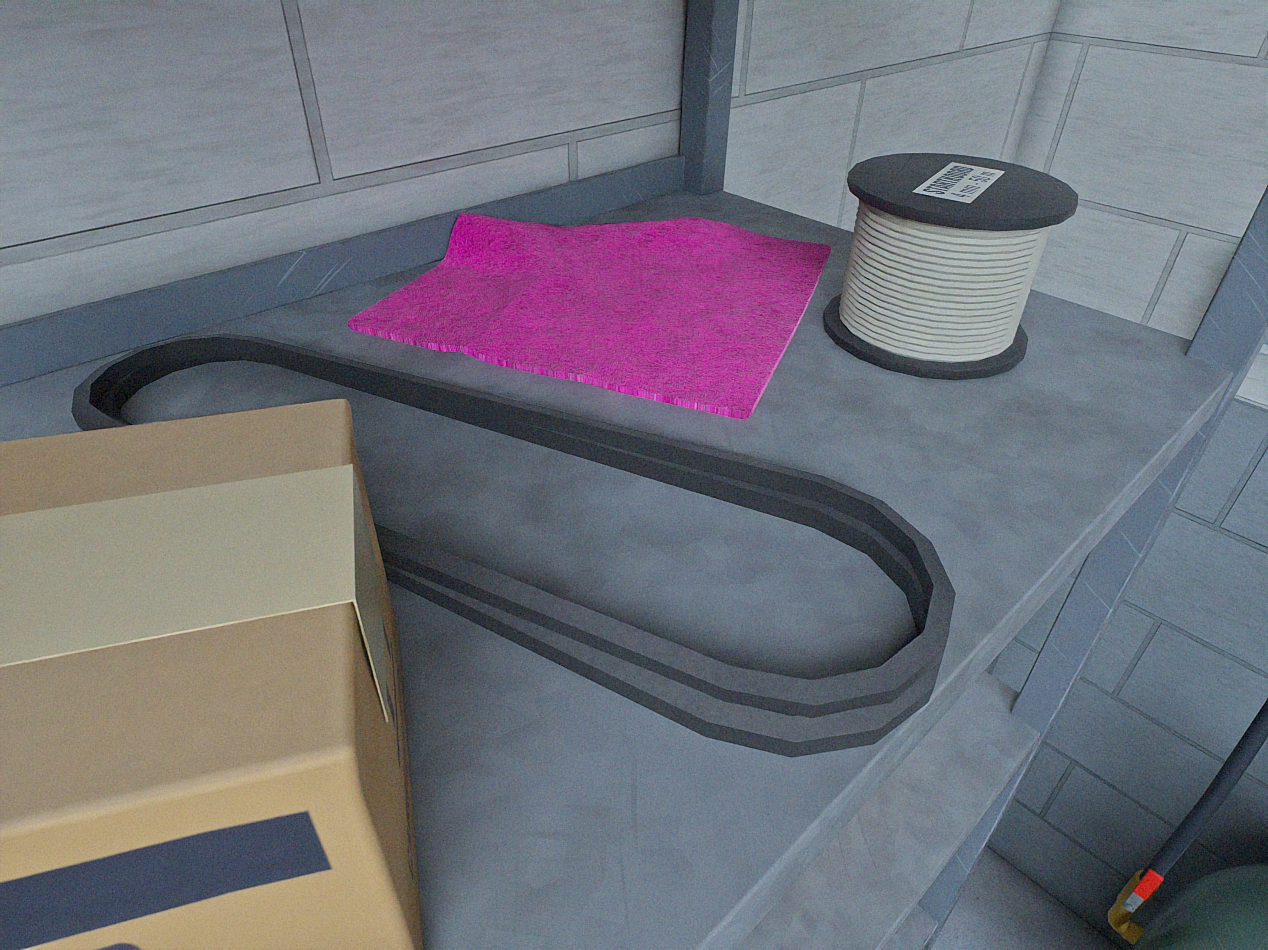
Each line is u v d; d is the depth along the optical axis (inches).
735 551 12.70
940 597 11.01
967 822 23.23
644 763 9.62
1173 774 54.91
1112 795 59.29
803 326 19.24
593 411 15.99
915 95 36.14
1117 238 44.22
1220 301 17.42
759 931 20.71
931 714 10.87
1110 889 63.00
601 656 10.48
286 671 5.75
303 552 6.74
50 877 5.15
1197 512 46.90
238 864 5.63
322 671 5.76
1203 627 49.35
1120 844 60.55
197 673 5.72
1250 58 37.15
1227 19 37.19
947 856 22.45
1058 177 45.17
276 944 6.36
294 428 8.28
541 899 8.31
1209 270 41.66
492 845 8.77
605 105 24.37
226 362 17.34
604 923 8.13
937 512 13.59
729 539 12.93
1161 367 17.89
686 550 12.70
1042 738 25.85
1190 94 39.31
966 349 17.27
